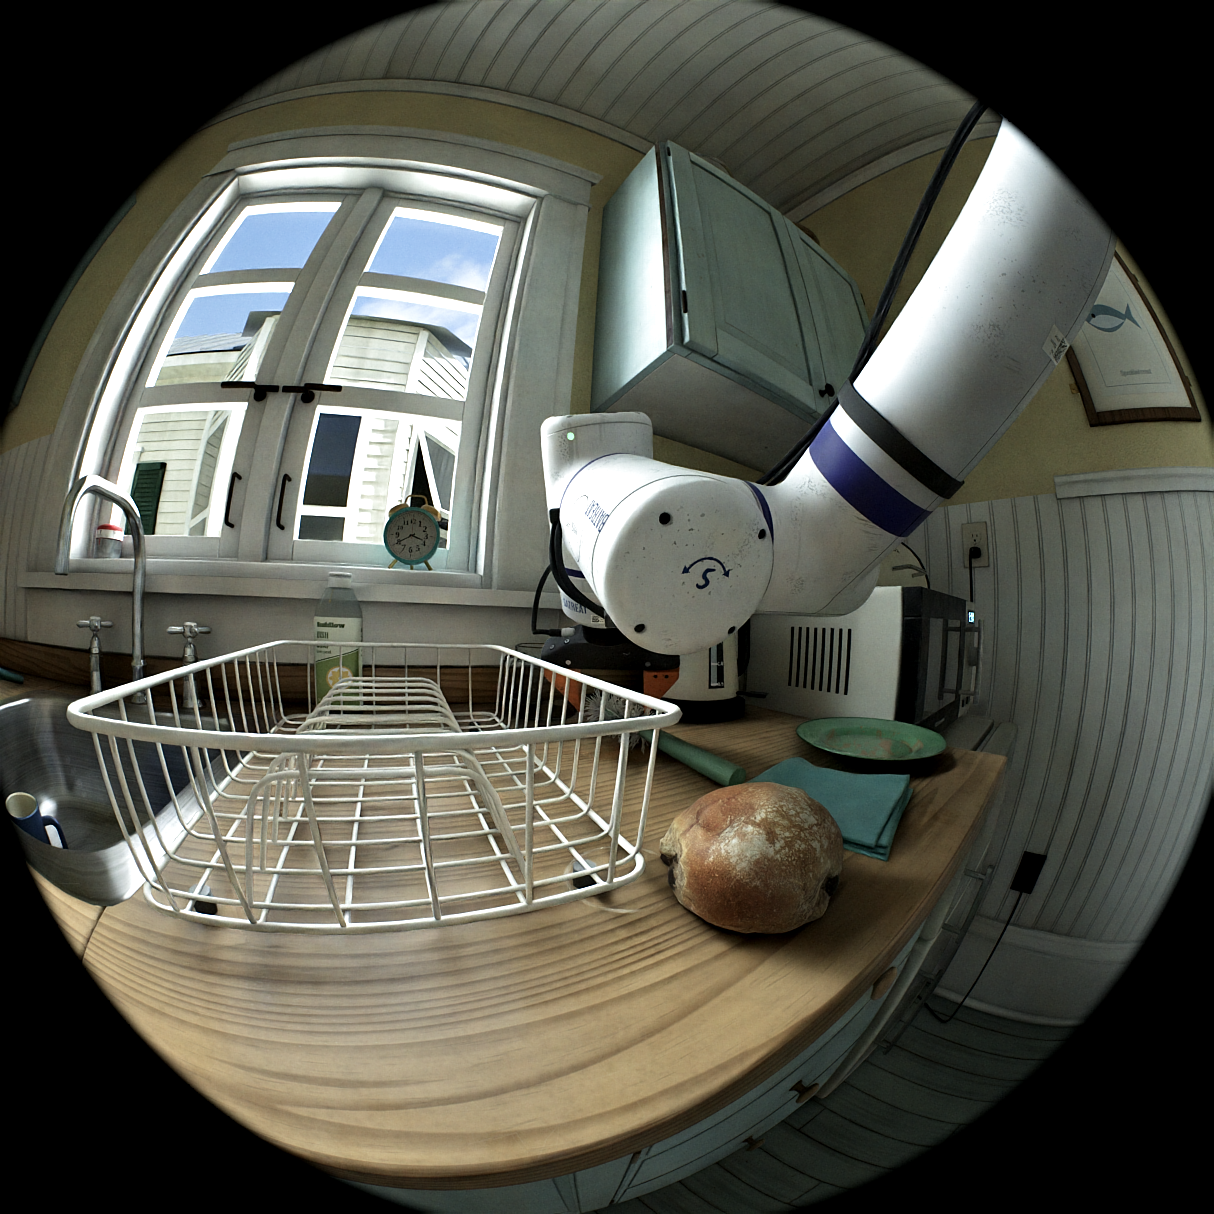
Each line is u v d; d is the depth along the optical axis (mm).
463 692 630
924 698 469
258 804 211
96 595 299
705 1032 92
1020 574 631
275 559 559
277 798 159
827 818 174
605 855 227
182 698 394
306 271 516
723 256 553
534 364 681
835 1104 308
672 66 427
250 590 441
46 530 206
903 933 127
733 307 554
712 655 580
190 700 362
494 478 669
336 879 161
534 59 393
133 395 350
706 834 180
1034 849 490
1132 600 356
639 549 181
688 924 160
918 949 343
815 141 639
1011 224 62
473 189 615
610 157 775
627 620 198
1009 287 87
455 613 623
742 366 555
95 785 214
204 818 166
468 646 507
